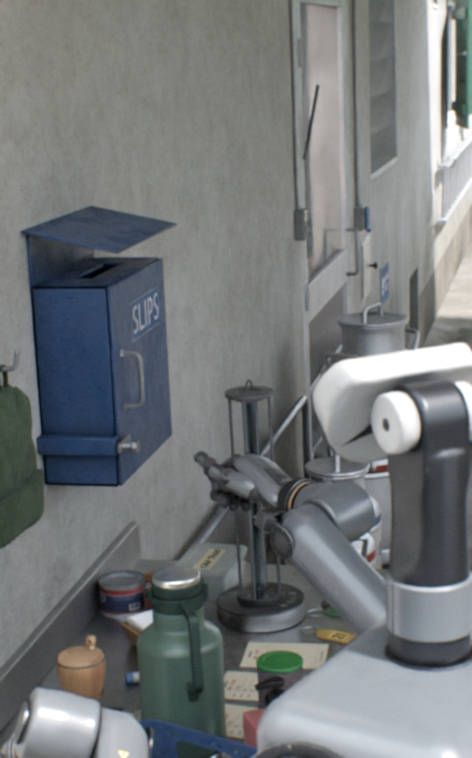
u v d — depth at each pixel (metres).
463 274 11.611
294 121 4.550
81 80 2.568
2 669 2.221
